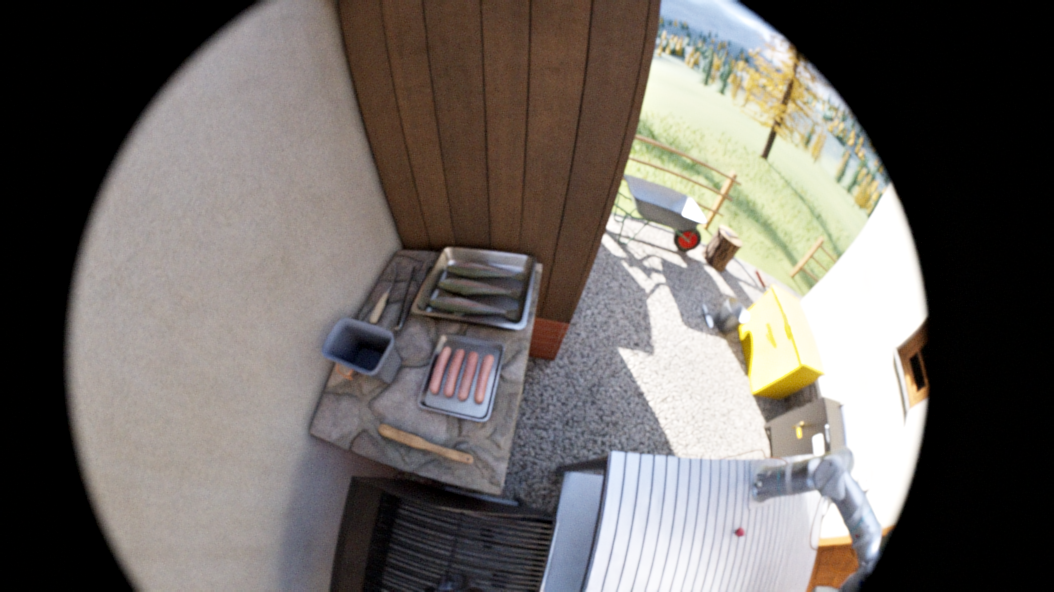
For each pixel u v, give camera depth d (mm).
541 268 910
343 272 711
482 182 693
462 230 893
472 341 754
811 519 376
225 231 273
